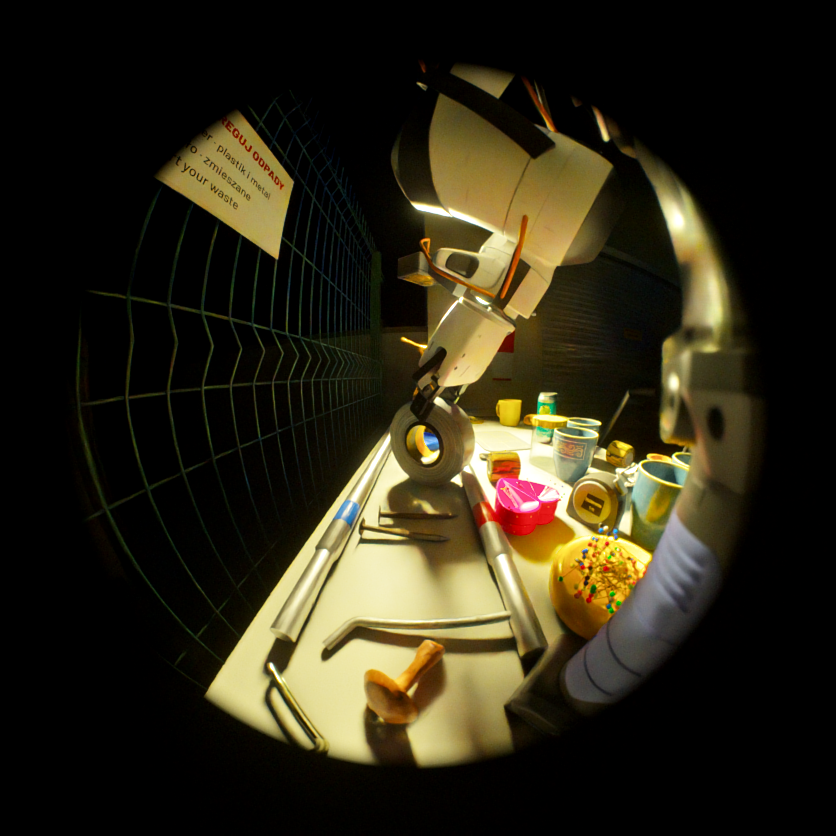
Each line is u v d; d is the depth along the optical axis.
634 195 0.885
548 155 0.055
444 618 0.108
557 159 0.054
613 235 1.047
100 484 0.350
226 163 0.104
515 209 0.091
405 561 0.177
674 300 1.198
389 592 0.141
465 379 0.276
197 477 1.544
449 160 0.080
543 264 0.156
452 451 0.292
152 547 0.574
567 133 0.786
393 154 0.090
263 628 0.087
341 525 0.198
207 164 0.081
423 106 0.055
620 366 1.401
